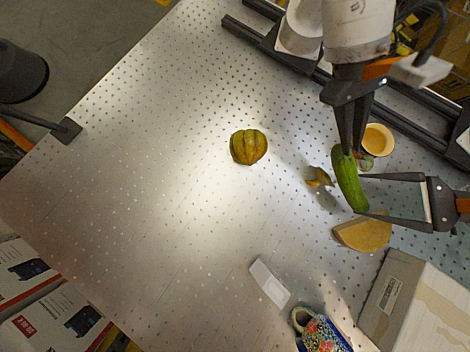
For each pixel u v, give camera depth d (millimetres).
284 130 527
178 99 544
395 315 361
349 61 242
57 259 433
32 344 419
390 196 488
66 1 1587
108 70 1428
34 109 1334
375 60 247
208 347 398
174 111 534
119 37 1507
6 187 471
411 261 395
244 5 646
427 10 1400
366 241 433
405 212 478
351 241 433
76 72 1417
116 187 477
